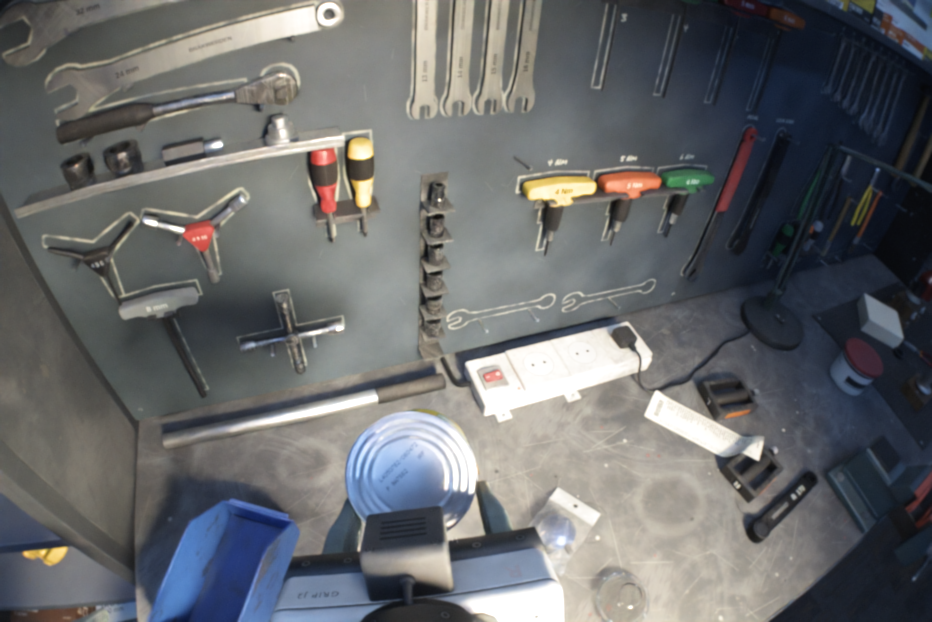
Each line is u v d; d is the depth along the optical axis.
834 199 0.855
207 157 0.424
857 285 1.052
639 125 0.589
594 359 0.772
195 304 0.568
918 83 0.679
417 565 0.159
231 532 0.574
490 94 0.494
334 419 0.717
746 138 0.648
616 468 0.674
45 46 0.295
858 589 1.189
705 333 0.884
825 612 1.156
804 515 0.605
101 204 0.432
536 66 0.489
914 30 0.581
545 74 0.500
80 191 0.374
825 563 0.544
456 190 0.581
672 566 0.565
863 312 0.931
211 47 0.365
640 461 0.683
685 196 0.677
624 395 0.771
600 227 0.707
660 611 0.522
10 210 0.386
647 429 0.724
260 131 0.448
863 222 1.010
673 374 0.806
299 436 0.692
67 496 0.422
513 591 0.158
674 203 0.696
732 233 0.832
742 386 0.764
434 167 0.548
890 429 0.715
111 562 0.485
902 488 0.509
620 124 0.579
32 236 0.418
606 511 0.626
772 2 0.485
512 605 0.155
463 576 0.171
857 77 0.625
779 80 0.592
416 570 0.159
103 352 0.564
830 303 0.984
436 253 0.606
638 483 0.656
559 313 0.826
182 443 0.650
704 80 0.561
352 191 0.536
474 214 0.616
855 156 0.620
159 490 0.608
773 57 0.539
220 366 0.657
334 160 0.475
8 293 0.381
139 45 0.342
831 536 0.574
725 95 0.589
